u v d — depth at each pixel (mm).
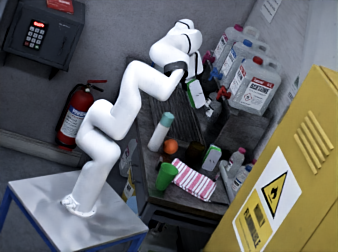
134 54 3634
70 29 3157
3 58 3529
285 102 2851
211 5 3532
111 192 2354
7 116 3738
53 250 1974
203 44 3659
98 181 2089
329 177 1545
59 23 3131
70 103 3610
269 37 3231
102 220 2180
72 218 2115
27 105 3717
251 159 2965
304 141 1710
